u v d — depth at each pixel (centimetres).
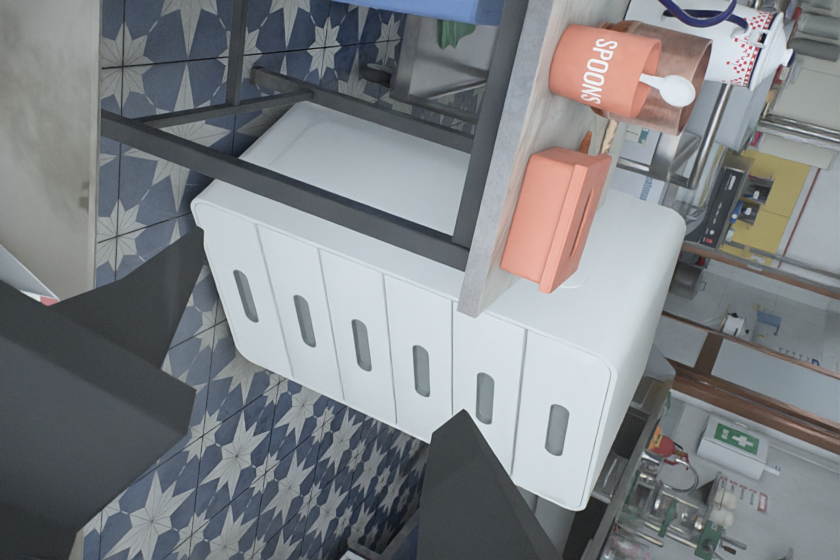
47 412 7.4
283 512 255.8
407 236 101.6
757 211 509.2
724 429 540.9
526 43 84.5
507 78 90.6
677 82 91.1
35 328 7.2
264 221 151.5
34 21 30.1
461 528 16.6
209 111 133.8
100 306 10.6
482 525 16.2
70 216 34.7
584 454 151.1
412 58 189.3
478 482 16.8
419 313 146.4
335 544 310.1
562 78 88.4
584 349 130.5
